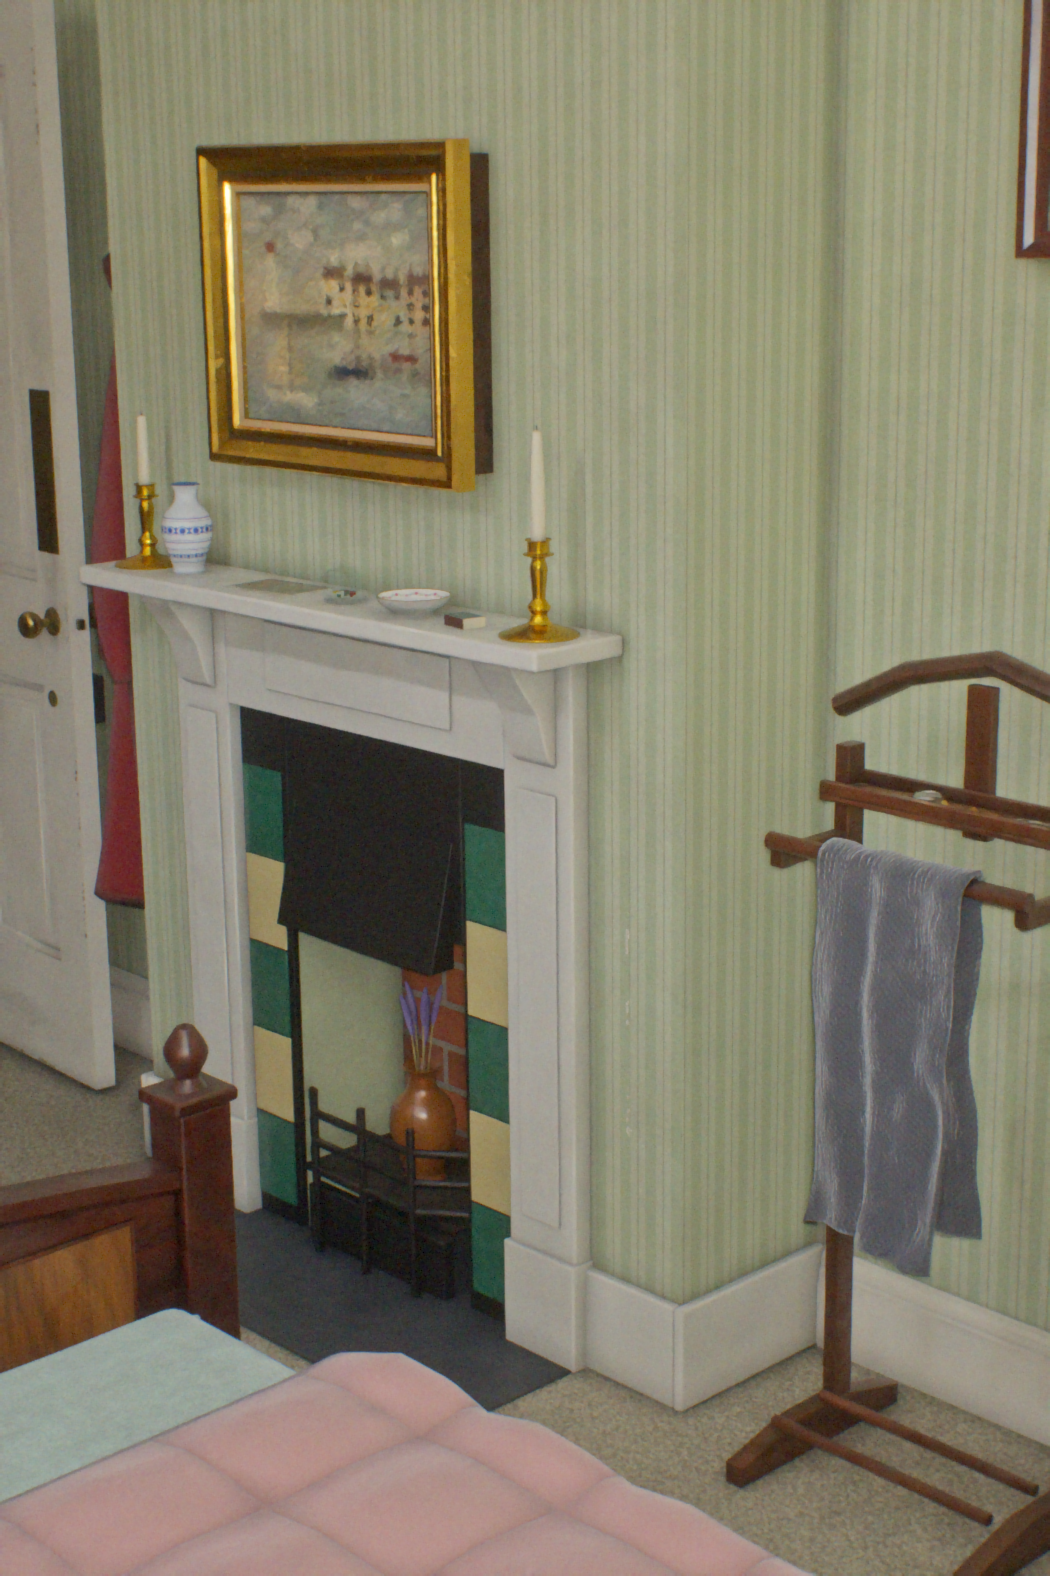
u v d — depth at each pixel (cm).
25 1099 469.5
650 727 329.6
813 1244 364.7
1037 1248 335.3
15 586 460.4
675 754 327.1
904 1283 353.5
